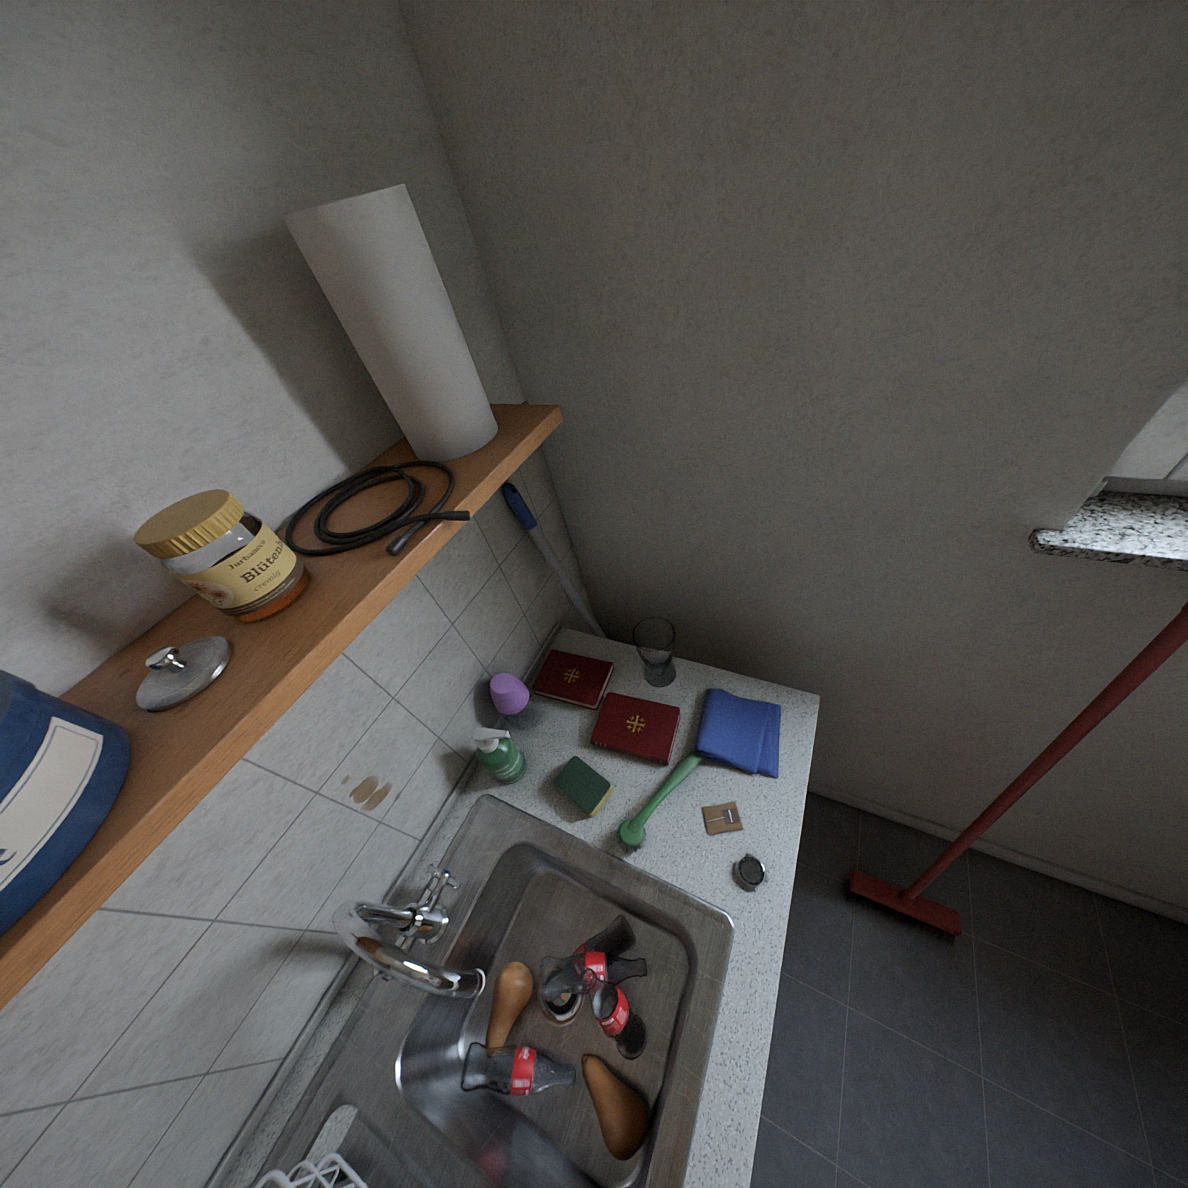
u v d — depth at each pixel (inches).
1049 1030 42.36
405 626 25.26
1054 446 20.42
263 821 20.06
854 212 17.47
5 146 10.98
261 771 19.52
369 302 15.18
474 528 28.84
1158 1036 40.93
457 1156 20.70
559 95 18.54
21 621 12.73
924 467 23.48
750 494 29.30
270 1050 22.84
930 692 36.31
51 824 9.30
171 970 17.86
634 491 33.44
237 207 15.18
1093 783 36.26
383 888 27.95
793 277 19.80
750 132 17.03
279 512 18.33
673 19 15.76
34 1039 14.56
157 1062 18.08
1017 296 17.32
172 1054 18.55
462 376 18.19
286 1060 23.62
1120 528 22.30
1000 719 35.24
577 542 41.20
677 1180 19.04
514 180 21.53
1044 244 16.05
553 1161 23.24
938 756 42.55
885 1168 38.77
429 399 17.84
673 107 17.40
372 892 27.15
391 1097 22.46
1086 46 12.93
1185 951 44.21
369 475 19.93
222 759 11.31
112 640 14.54
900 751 44.66
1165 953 44.36
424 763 29.06
